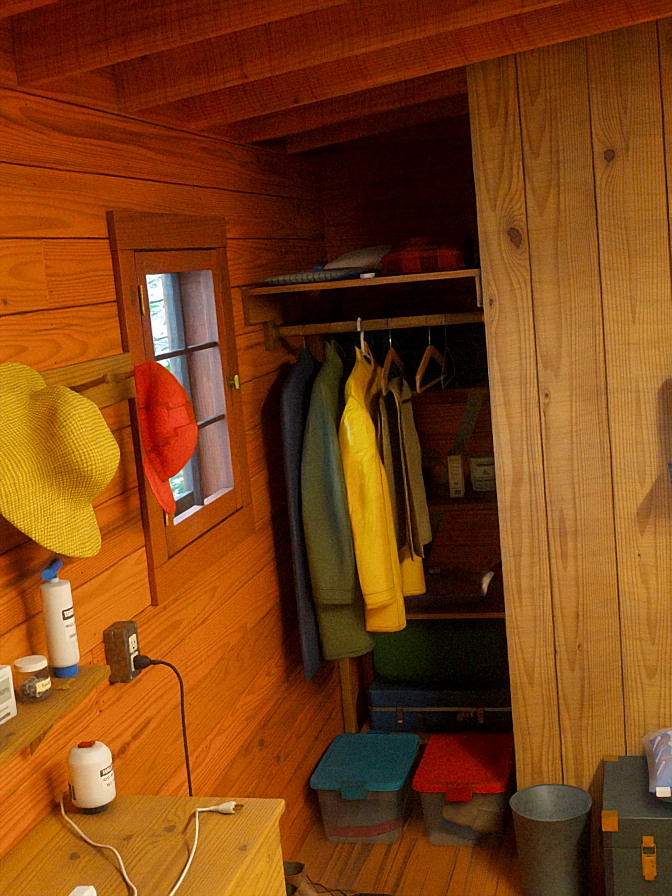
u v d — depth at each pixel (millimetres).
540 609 3383
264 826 2057
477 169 3221
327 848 3743
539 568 3364
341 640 3571
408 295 4432
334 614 3560
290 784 3681
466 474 4497
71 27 2180
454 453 4252
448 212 4345
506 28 2889
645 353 3198
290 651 3755
